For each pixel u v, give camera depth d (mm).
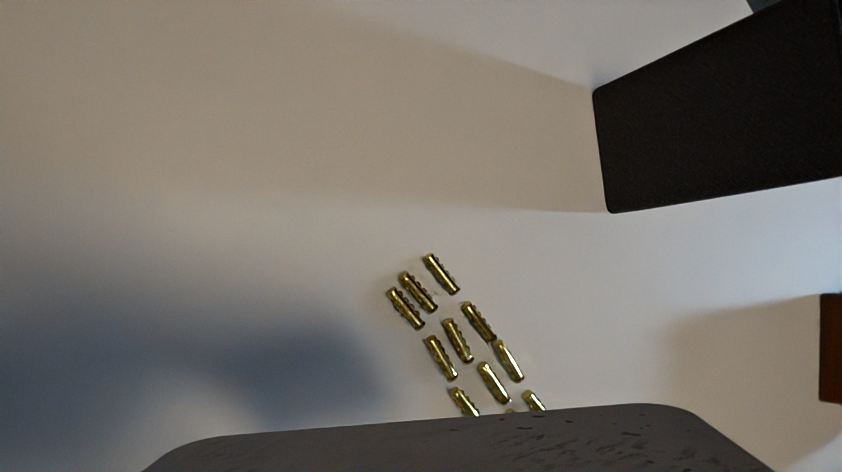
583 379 321
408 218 283
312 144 265
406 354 275
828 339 417
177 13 244
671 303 358
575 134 337
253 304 246
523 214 314
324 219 264
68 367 214
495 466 64
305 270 258
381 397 268
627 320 340
